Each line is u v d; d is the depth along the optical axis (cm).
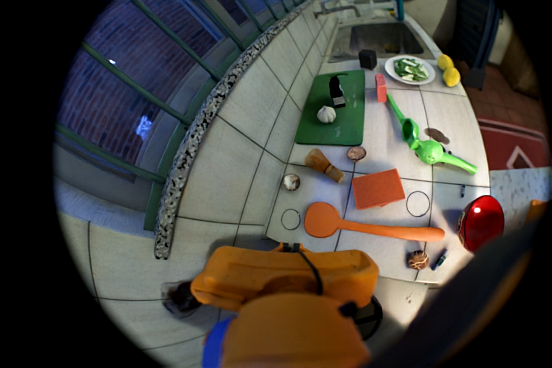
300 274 10.1
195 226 20.2
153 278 10.6
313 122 43.9
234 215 28.5
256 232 34.9
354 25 66.5
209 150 22.7
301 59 45.8
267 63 32.0
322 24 59.6
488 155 56.1
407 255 20.5
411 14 82.6
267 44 30.5
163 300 10.3
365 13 67.6
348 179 33.4
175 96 22.1
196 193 20.8
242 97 27.6
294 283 9.9
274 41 32.4
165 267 13.3
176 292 13.3
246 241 31.8
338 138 37.8
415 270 18.1
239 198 29.7
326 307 5.5
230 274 9.9
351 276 9.9
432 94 30.3
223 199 26.0
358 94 40.9
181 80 23.2
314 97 48.7
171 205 15.4
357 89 41.9
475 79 66.2
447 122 25.8
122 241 7.9
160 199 16.2
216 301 6.9
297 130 45.5
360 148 31.8
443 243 17.5
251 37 28.1
